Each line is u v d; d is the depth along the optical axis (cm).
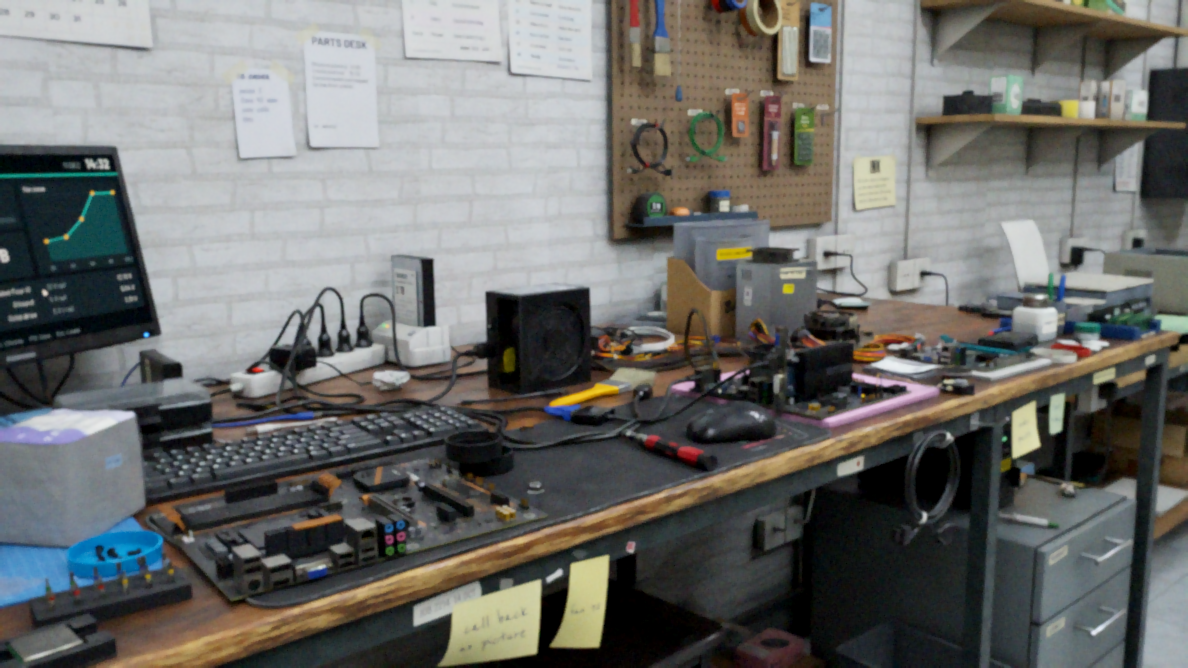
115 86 147.9
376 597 83.3
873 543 204.3
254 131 162.2
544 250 205.0
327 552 88.4
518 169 198.2
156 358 138.3
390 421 127.9
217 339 162.5
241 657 76.3
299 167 168.2
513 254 199.9
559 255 207.8
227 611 78.3
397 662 193.0
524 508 99.1
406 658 194.3
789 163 250.6
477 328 196.2
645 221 211.3
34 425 93.2
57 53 142.4
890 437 133.4
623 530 103.2
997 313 217.6
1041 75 337.1
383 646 190.5
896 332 201.3
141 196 152.2
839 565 211.4
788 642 214.8
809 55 250.8
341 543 89.5
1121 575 203.1
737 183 238.5
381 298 181.4
